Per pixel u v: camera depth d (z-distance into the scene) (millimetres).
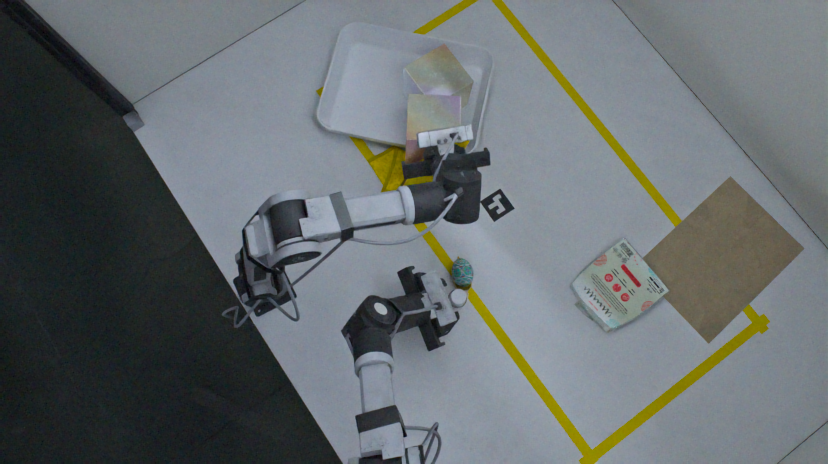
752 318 1185
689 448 1129
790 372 1161
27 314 1971
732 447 1130
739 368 1163
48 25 977
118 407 1904
